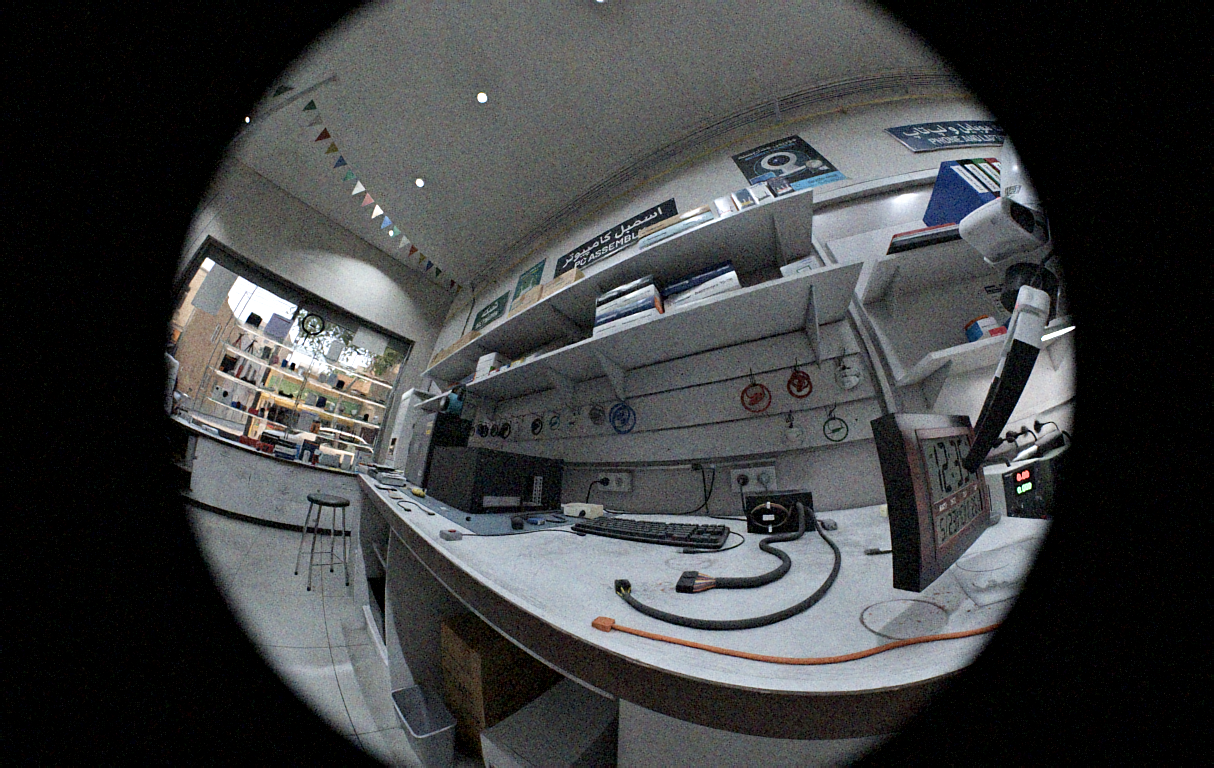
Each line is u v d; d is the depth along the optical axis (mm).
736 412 821
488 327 2356
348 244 2376
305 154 1237
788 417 693
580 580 262
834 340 708
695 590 223
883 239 680
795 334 793
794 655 100
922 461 100
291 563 808
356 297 2496
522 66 1235
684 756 87
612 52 1187
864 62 792
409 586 536
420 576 577
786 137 1164
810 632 119
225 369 1015
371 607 695
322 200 1831
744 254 917
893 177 673
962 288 463
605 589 240
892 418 111
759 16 778
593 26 994
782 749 61
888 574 159
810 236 786
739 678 92
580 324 1430
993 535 107
